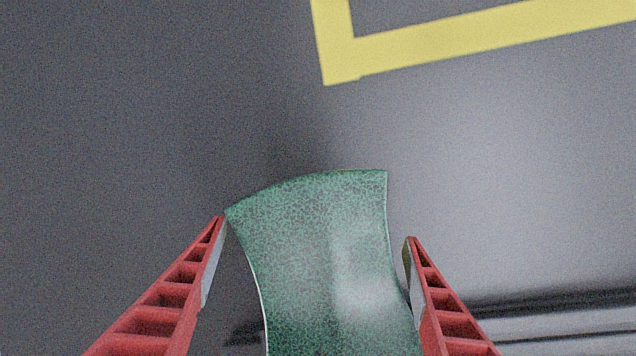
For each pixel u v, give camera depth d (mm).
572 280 445
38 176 533
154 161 506
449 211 458
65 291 543
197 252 190
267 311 195
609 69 420
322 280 195
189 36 485
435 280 190
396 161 461
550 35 425
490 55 436
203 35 482
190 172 500
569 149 433
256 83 478
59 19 508
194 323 167
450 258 462
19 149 533
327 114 468
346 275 194
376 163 465
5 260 552
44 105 522
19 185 538
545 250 446
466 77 442
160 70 494
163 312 154
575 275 444
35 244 543
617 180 429
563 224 441
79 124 517
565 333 419
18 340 561
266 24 469
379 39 452
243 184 492
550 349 416
